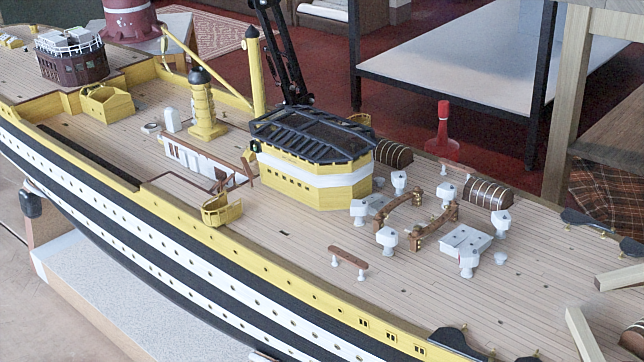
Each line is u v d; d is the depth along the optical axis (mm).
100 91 711
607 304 385
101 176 581
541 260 423
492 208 472
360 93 2953
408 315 386
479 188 476
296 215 482
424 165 534
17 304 775
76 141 666
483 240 431
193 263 523
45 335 727
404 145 564
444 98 2600
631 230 2101
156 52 1848
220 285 508
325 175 467
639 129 1988
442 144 696
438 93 2610
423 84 2645
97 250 794
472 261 403
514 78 2647
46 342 718
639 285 395
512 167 2496
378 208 470
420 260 429
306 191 485
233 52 3758
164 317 686
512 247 436
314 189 477
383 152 536
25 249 869
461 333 367
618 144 1916
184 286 557
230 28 4115
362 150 467
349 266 428
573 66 1801
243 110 708
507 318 379
